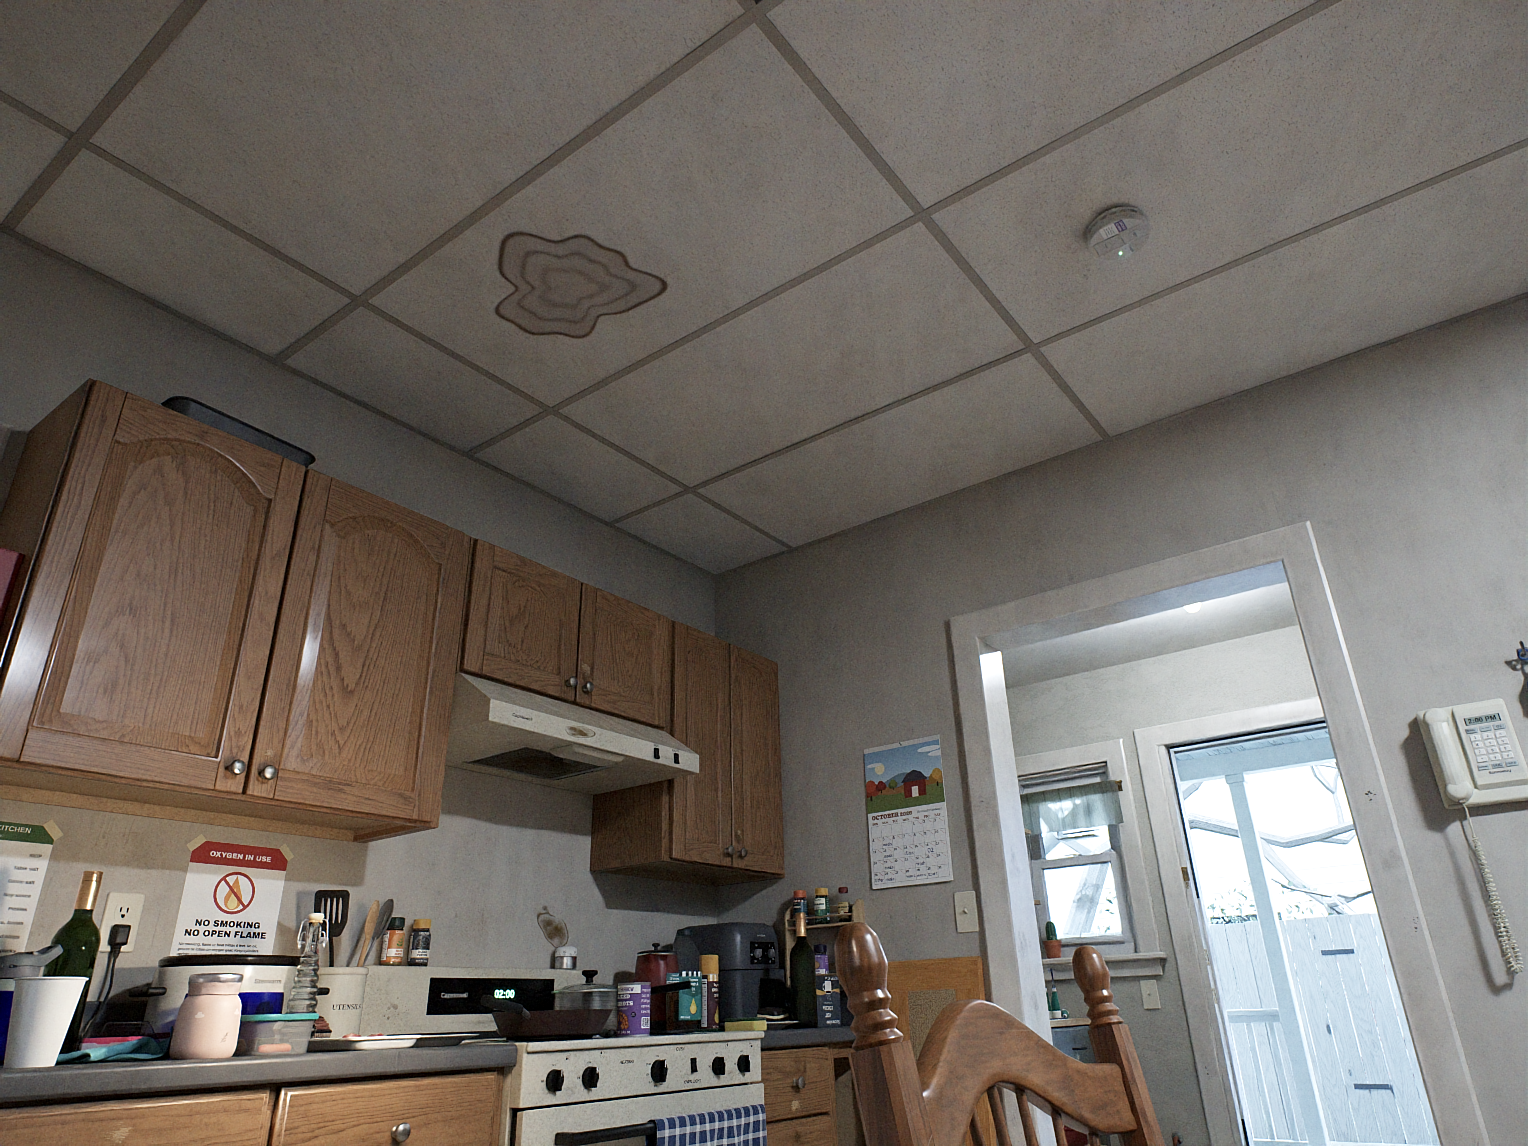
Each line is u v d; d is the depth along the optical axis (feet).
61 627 5.738
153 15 5.568
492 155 6.538
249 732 6.427
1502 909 7.012
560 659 8.851
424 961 7.890
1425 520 8.098
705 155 6.586
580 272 7.579
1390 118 6.476
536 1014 6.622
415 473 9.408
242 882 7.132
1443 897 7.237
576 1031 6.705
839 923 9.956
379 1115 5.458
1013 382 9.085
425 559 7.971
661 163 6.637
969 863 9.532
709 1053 7.503
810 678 11.423
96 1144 4.406
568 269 7.545
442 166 6.609
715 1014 8.974
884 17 5.720
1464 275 7.918
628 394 9.083
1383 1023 22.617
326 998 6.962
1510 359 8.099
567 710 8.519
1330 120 6.477
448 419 9.379
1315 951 23.851
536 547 10.438
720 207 7.013
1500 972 6.910
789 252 7.447
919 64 6.009
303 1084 5.242
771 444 9.965
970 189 6.919
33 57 5.784
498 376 8.763
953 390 9.174
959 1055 2.259
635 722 9.507
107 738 5.778
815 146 6.545
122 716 5.851
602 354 8.518
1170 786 14.454
